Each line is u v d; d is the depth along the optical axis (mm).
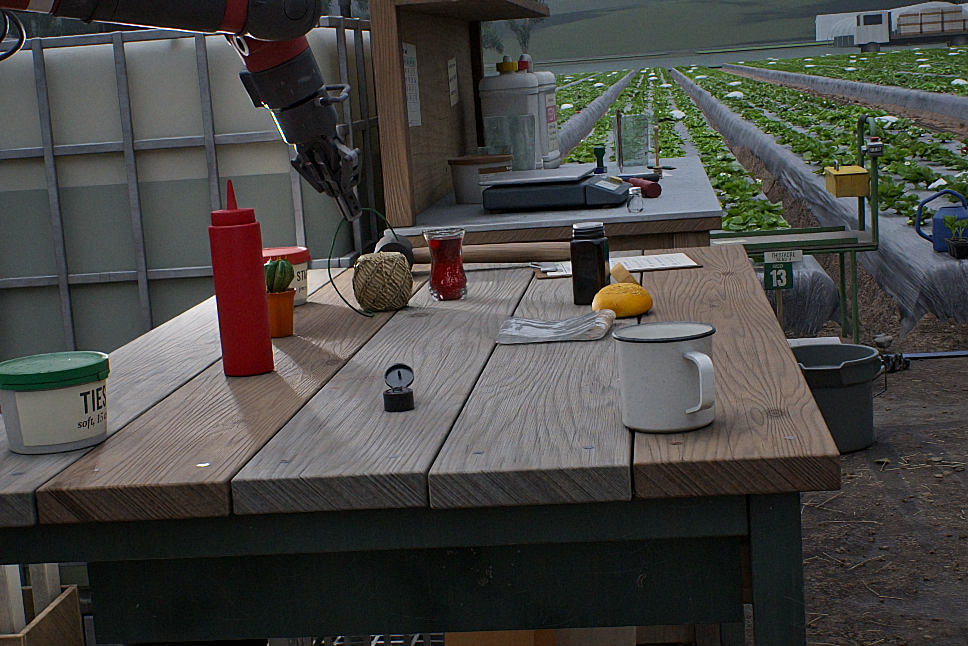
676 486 1260
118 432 1511
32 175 2797
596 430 1377
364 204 3016
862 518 3842
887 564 3473
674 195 3000
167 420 1550
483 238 2725
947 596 3270
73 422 1441
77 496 1312
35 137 2785
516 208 2873
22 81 2772
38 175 2796
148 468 1359
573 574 1434
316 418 1509
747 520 1301
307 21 1897
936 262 5884
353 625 1462
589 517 1313
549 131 3898
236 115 2744
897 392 5161
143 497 1306
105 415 1477
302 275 2269
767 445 1283
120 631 1486
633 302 1947
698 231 2697
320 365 1786
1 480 1354
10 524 1317
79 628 2732
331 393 1623
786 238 5456
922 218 7075
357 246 2832
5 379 1428
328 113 2057
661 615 1432
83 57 2763
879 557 3531
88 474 1353
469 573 1443
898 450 4443
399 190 2756
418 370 1713
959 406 4911
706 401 1316
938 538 3649
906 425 4725
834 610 3237
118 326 2825
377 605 1457
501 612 1446
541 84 3843
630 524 1311
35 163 2793
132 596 1480
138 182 2780
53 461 1411
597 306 1962
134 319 2820
